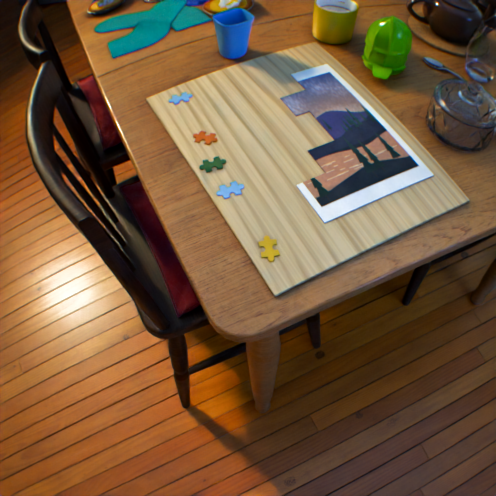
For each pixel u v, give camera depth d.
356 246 0.743
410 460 1.416
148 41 0.886
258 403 1.329
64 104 0.811
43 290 1.511
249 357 1.030
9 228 1.579
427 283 1.592
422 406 1.467
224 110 0.817
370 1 0.989
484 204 0.794
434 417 1.459
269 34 0.909
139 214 1.072
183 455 1.385
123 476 1.355
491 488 1.401
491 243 1.659
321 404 1.452
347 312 1.544
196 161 0.778
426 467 1.412
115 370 1.446
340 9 0.876
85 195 0.873
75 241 1.571
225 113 0.815
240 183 0.768
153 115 0.816
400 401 1.468
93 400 1.415
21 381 1.416
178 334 1.032
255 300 0.714
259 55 0.881
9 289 1.506
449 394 1.483
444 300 1.577
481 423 1.461
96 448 1.373
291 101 0.829
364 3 0.982
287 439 1.416
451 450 1.431
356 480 1.391
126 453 1.375
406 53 0.830
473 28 0.862
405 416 1.455
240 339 0.705
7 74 1.887
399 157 0.802
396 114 0.846
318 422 1.435
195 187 0.769
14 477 1.325
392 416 1.453
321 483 1.383
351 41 0.915
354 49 0.905
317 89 0.844
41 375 1.426
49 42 1.004
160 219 0.751
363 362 1.498
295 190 0.769
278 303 0.714
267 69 0.859
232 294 0.715
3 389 1.404
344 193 0.770
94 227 0.616
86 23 0.936
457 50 0.925
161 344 1.479
